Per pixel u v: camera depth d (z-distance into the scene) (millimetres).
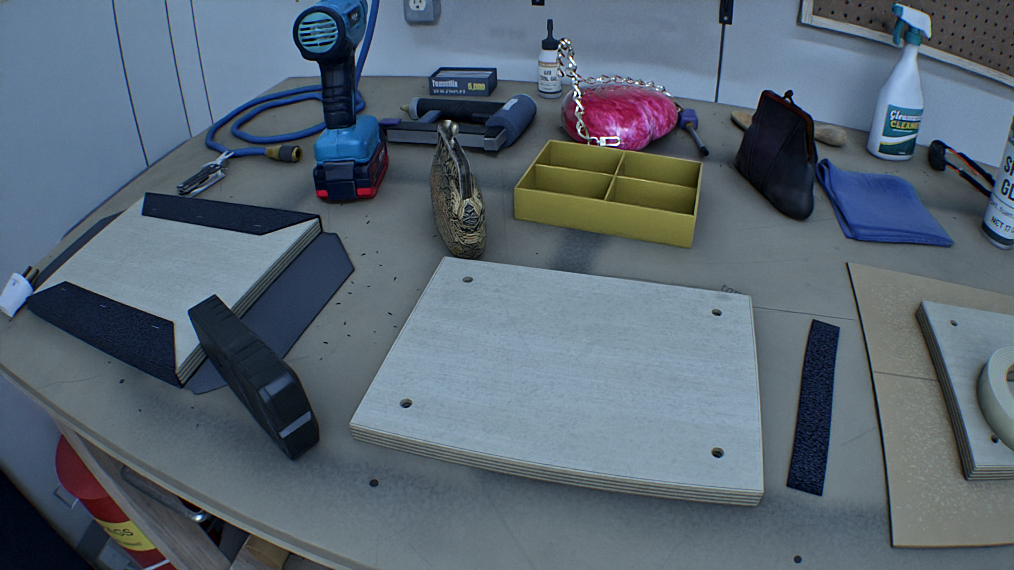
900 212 670
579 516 366
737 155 762
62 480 865
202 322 428
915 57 729
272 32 1160
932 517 320
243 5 1133
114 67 1066
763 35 908
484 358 466
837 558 316
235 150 842
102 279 555
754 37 916
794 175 645
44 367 460
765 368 470
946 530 307
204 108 1335
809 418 418
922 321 489
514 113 820
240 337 407
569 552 344
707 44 952
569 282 544
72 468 886
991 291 538
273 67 1213
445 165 587
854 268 576
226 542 1209
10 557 685
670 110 793
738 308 508
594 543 349
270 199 729
